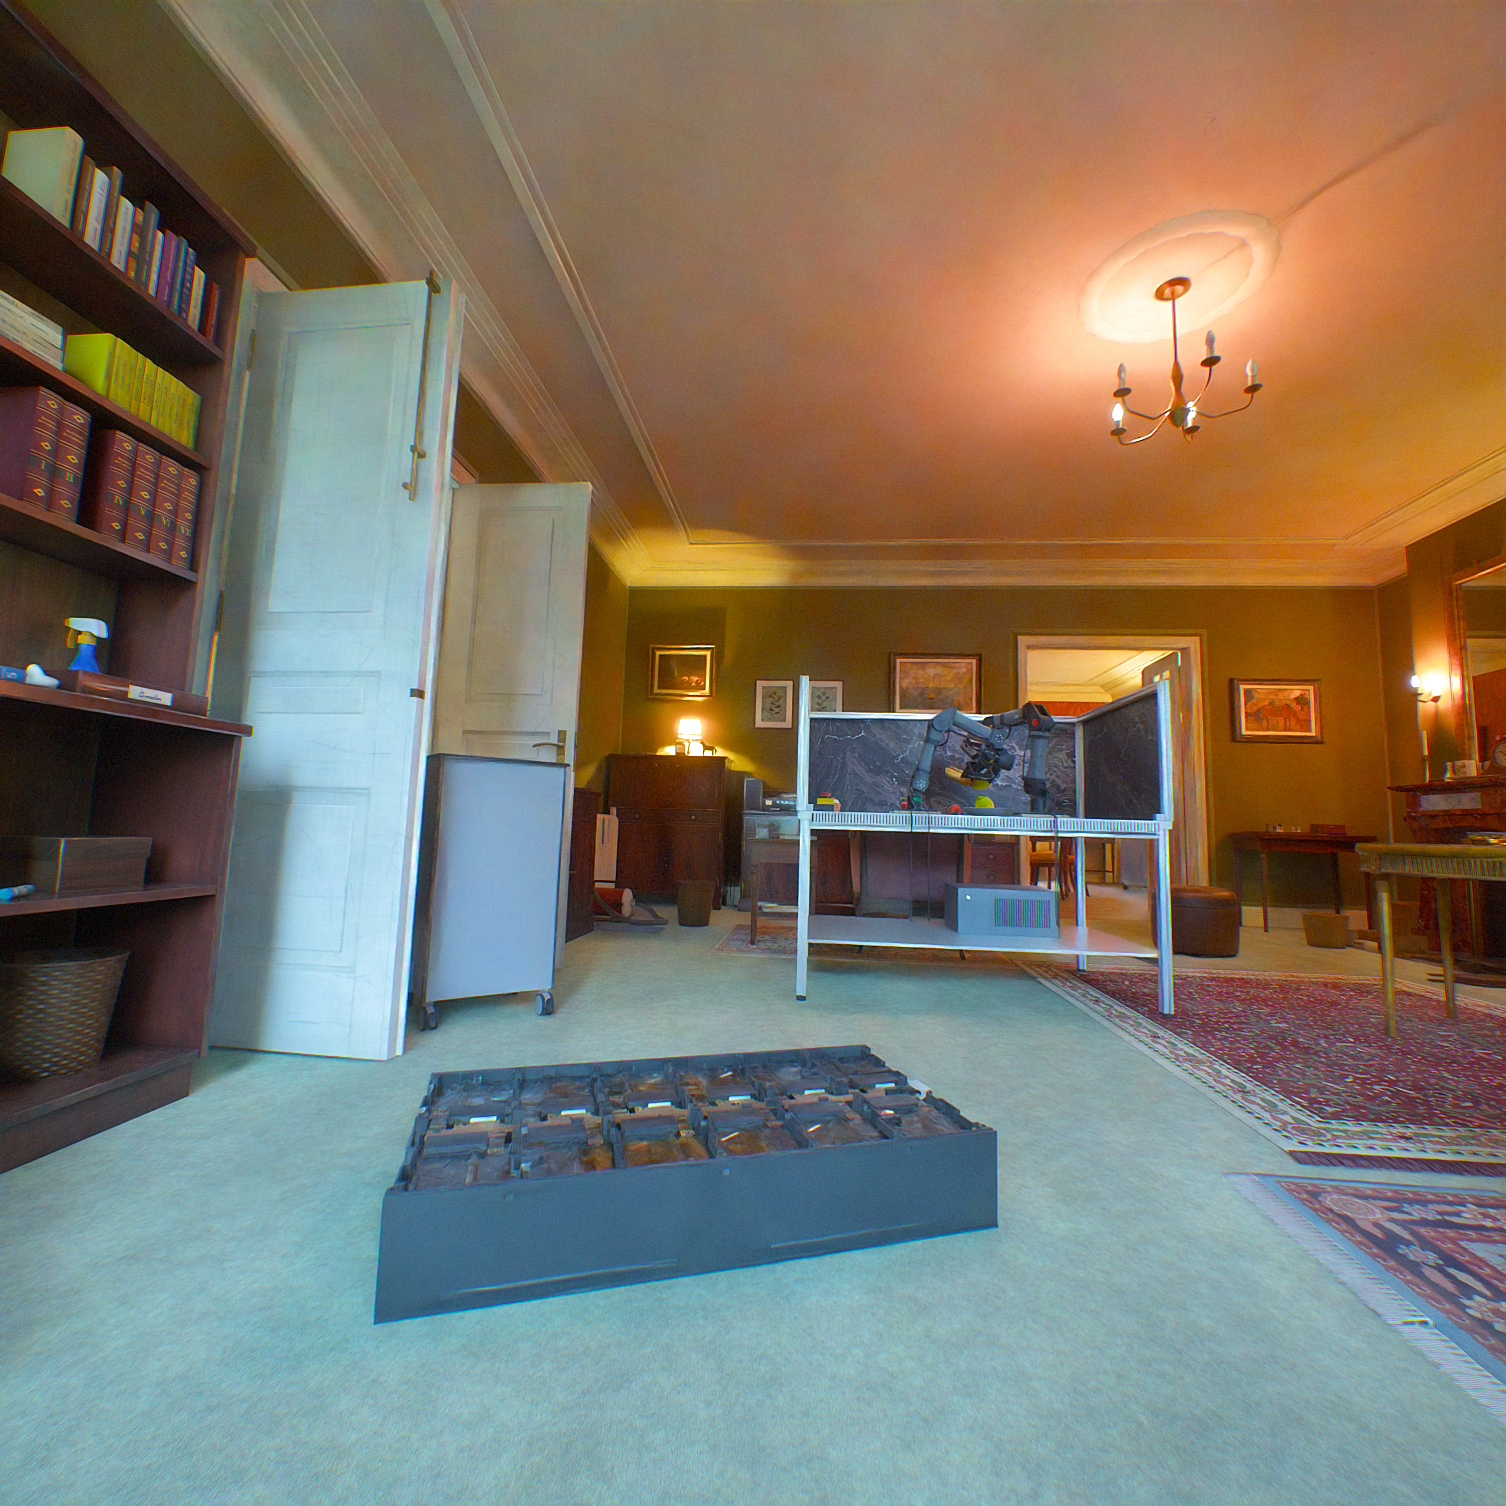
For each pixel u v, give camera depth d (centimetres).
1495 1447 78.9
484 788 240.6
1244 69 213.7
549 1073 149.1
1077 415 394.1
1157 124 231.4
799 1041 226.5
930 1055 216.2
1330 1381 88.5
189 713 162.2
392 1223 95.6
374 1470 72.5
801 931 284.4
